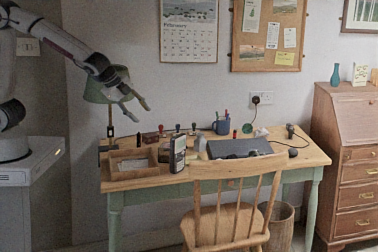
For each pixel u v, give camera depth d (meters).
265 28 2.737
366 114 2.835
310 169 2.573
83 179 2.567
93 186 2.601
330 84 2.934
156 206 2.797
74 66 2.377
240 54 2.716
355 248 3.068
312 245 3.042
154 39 2.497
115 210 2.160
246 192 3.041
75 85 2.405
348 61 3.077
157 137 2.529
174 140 2.162
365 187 2.868
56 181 2.510
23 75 2.298
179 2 2.488
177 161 2.215
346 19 2.952
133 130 2.596
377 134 2.809
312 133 3.056
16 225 2.006
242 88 2.800
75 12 2.308
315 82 2.977
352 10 2.959
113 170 2.197
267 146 2.587
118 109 2.528
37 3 2.234
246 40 2.708
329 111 2.812
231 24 2.650
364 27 3.039
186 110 2.690
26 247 2.078
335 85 2.916
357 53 3.090
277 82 2.891
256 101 2.829
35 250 2.578
